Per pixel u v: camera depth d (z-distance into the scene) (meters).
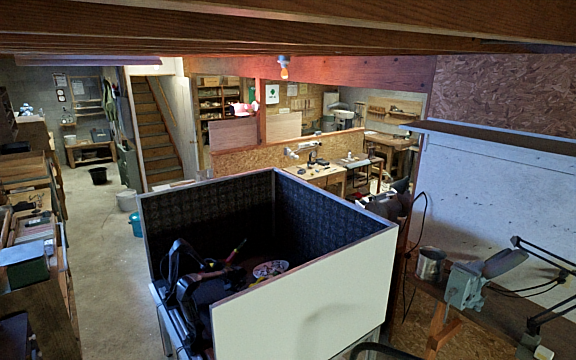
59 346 2.238
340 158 4.914
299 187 2.445
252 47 1.117
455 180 1.965
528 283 1.748
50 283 2.085
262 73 3.644
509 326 1.584
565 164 1.513
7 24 0.459
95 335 2.783
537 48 1.537
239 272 1.853
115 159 7.447
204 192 2.393
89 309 3.072
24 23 0.469
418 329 2.439
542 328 1.573
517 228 1.737
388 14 0.335
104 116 7.503
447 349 2.263
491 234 1.856
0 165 3.716
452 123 1.909
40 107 6.766
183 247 1.944
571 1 0.602
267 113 6.623
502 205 1.776
